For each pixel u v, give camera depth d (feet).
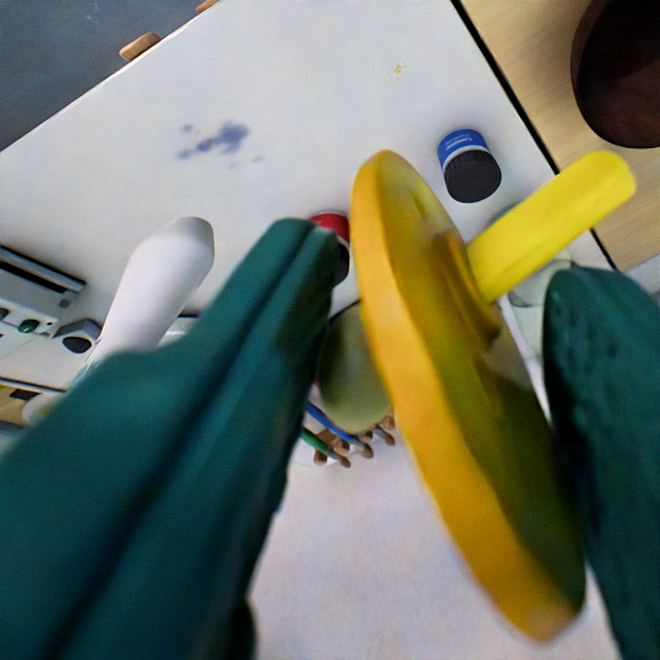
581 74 0.820
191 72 0.692
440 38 0.761
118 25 2.953
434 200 0.211
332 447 1.398
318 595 1.316
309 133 0.804
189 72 0.691
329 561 1.372
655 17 0.836
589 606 1.009
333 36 0.714
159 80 0.687
